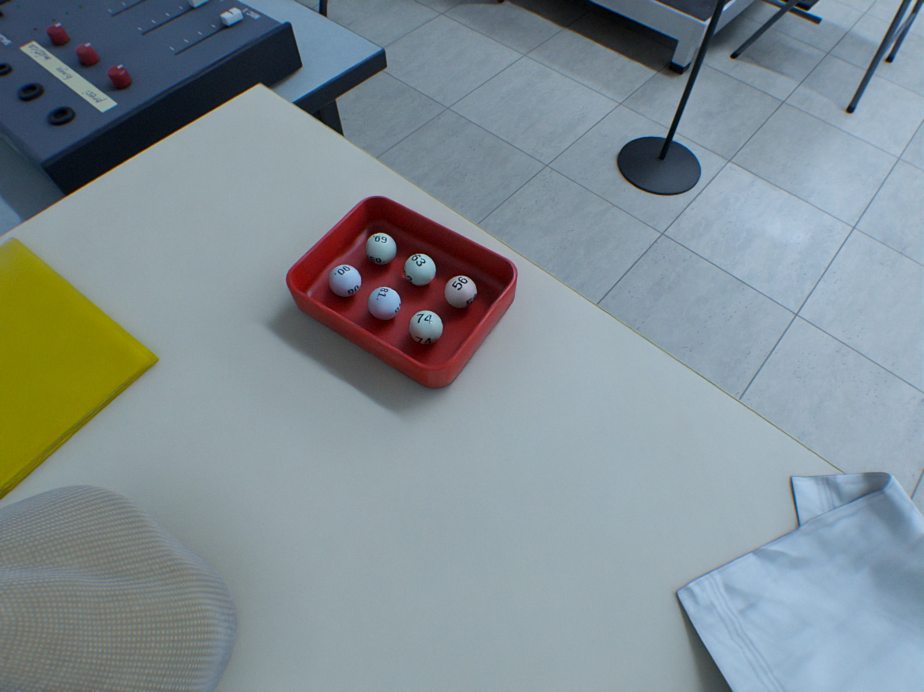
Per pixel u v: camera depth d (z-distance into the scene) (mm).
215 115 473
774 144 1665
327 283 380
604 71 1833
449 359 351
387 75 1803
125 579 218
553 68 1836
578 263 1416
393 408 337
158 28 556
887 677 246
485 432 330
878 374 1266
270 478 314
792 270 1417
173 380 344
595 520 305
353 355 355
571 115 1713
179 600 228
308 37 637
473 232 409
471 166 1590
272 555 293
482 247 363
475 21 1974
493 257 363
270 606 280
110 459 318
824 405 1224
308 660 268
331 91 605
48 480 311
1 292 367
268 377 346
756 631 270
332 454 322
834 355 1290
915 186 1587
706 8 1683
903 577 272
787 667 254
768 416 1209
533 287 384
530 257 1423
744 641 266
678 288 1381
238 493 309
